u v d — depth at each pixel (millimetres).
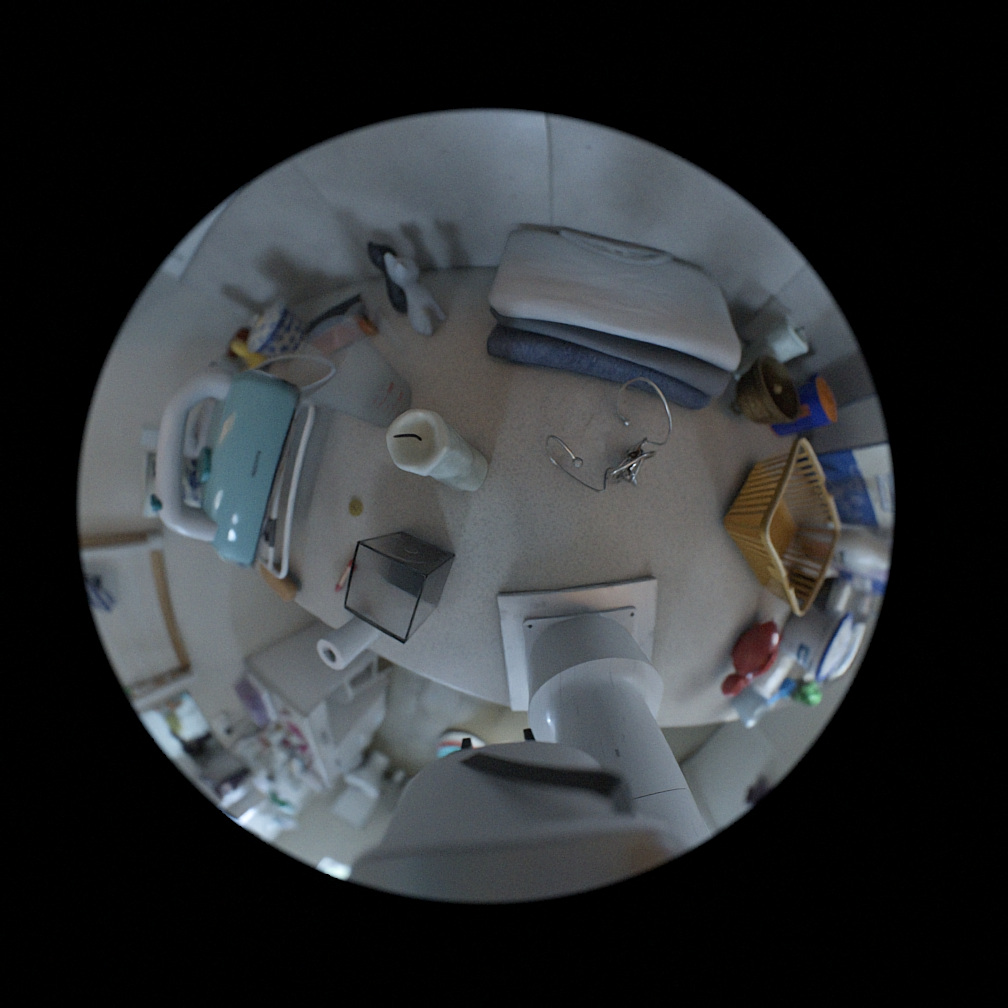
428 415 129
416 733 1272
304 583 289
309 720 481
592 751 79
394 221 149
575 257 133
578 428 217
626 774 55
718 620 185
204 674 336
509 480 231
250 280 193
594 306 132
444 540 244
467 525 239
